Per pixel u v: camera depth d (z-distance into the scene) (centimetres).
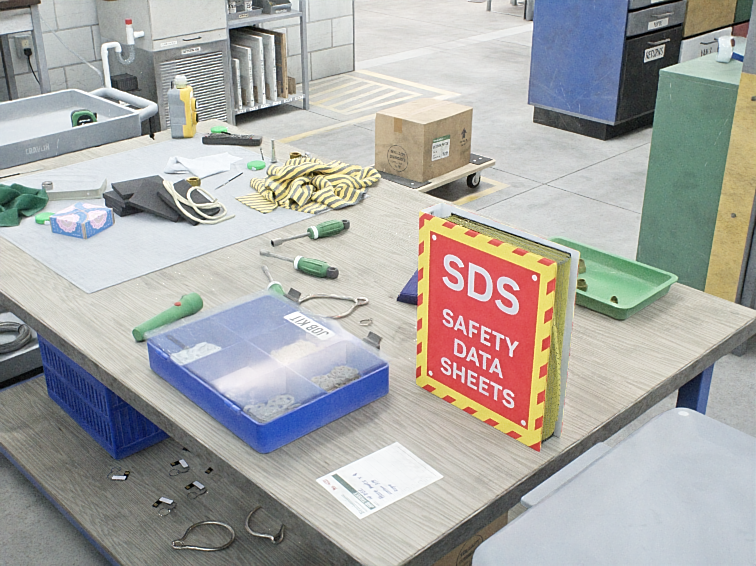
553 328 131.8
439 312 146.1
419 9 900.7
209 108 557.0
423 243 144.0
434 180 436.3
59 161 259.3
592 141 531.5
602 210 438.2
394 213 223.9
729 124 296.8
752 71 282.0
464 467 136.3
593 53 519.7
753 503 115.5
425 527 124.8
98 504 220.0
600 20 510.1
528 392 137.0
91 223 210.8
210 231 214.2
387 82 652.5
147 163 256.7
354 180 234.5
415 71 680.4
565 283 130.1
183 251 204.3
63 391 249.8
